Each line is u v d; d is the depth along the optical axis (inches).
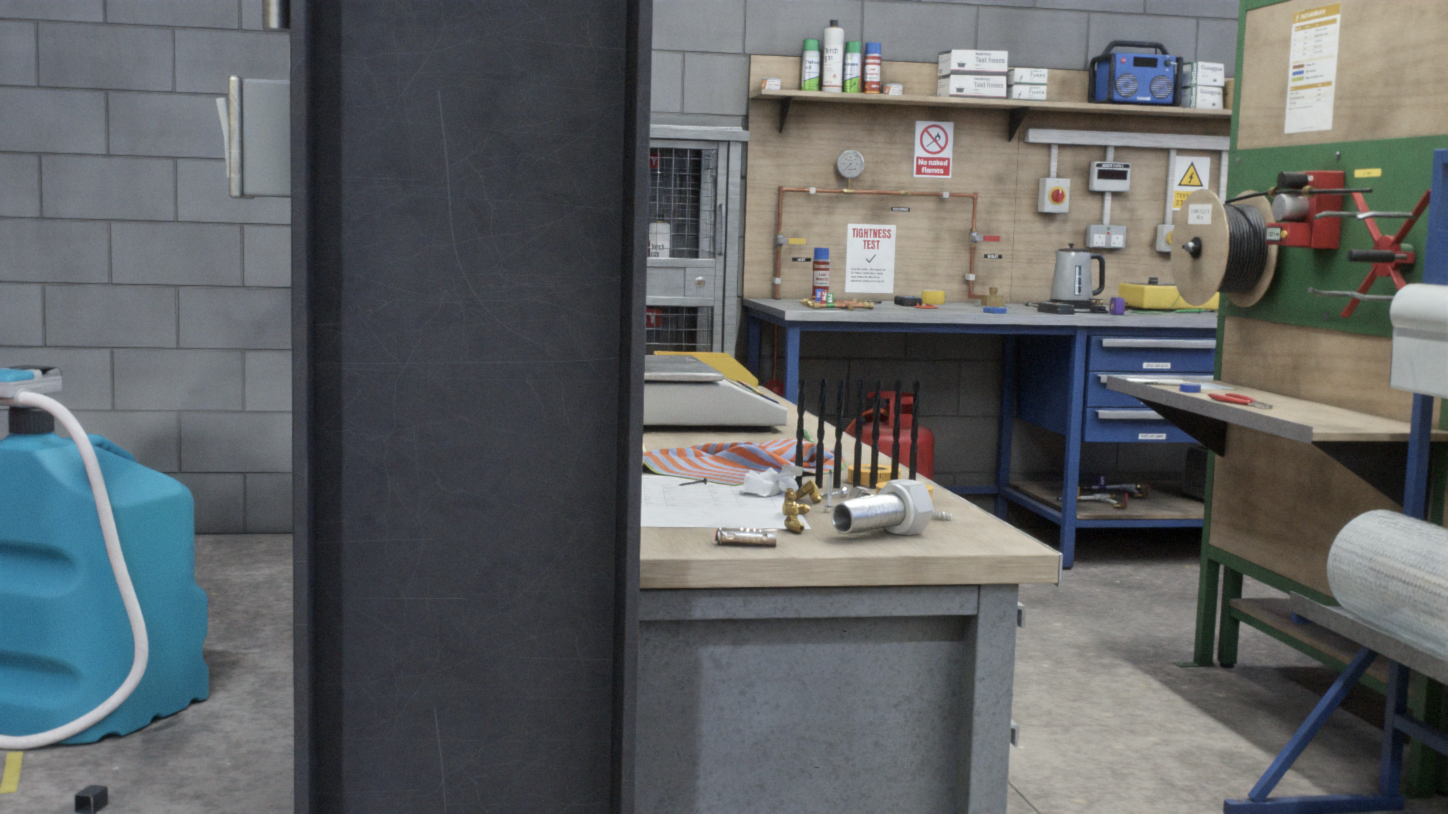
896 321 204.41
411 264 45.62
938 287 234.80
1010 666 58.03
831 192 227.99
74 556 132.40
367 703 47.09
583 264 46.50
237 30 213.47
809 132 228.28
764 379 232.60
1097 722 149.20
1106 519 214.96
